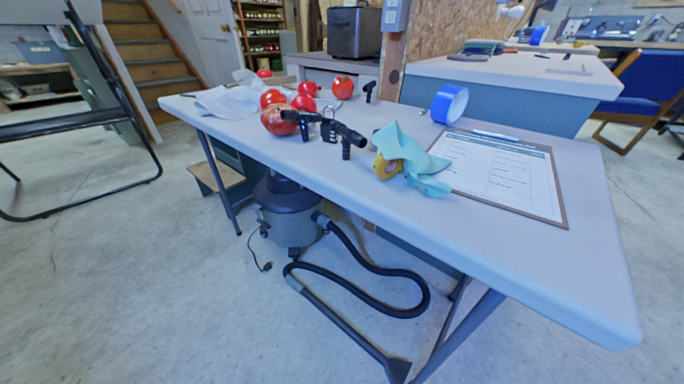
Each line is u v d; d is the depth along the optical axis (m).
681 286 1.038
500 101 0.636
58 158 1.935
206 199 1.508
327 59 0.968
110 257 1.126
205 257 1.133
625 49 2.499
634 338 0.200
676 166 1.960
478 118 0.689
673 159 2.066
